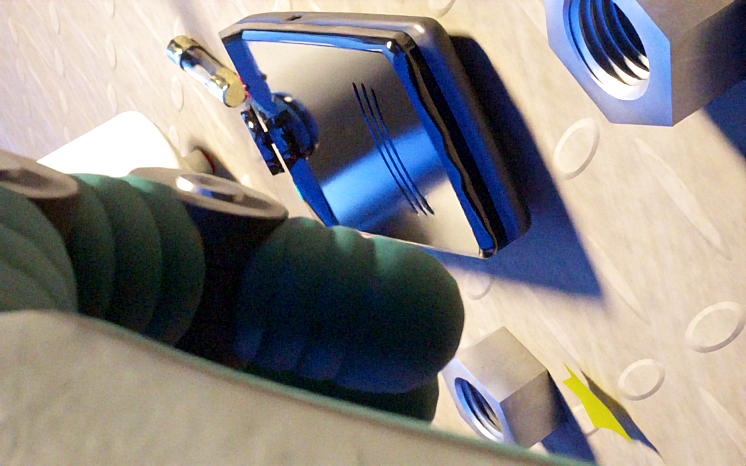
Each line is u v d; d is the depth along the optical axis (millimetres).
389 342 109
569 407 380
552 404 382
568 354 362
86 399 52
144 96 580
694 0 224
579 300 339
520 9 288
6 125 914
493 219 318
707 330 295
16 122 876
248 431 51
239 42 381
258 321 108
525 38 293
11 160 97
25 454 50
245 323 108
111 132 526
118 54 578
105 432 51
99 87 639
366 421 53
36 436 51
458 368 385
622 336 330
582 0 240
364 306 108
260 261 107
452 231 328
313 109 362
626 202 295
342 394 125
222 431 51
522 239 347
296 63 355
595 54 247
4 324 57
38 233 85
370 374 110
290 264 108
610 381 349
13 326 57
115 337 58
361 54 317
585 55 246
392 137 328
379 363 109
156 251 101
